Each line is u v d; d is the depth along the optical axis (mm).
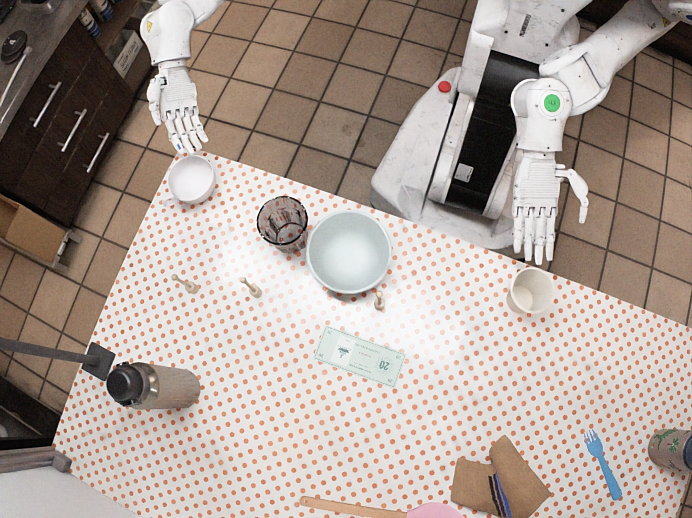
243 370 921
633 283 1721
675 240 1752
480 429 868
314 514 844
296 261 970
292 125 1966
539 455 847
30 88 1358
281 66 2046
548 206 816
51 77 1432
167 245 994
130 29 2029
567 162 1860
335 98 1987
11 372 1768
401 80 1993
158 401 732
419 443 868
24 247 1540
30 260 1890
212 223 1000
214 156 1040
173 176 984
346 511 834
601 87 755
